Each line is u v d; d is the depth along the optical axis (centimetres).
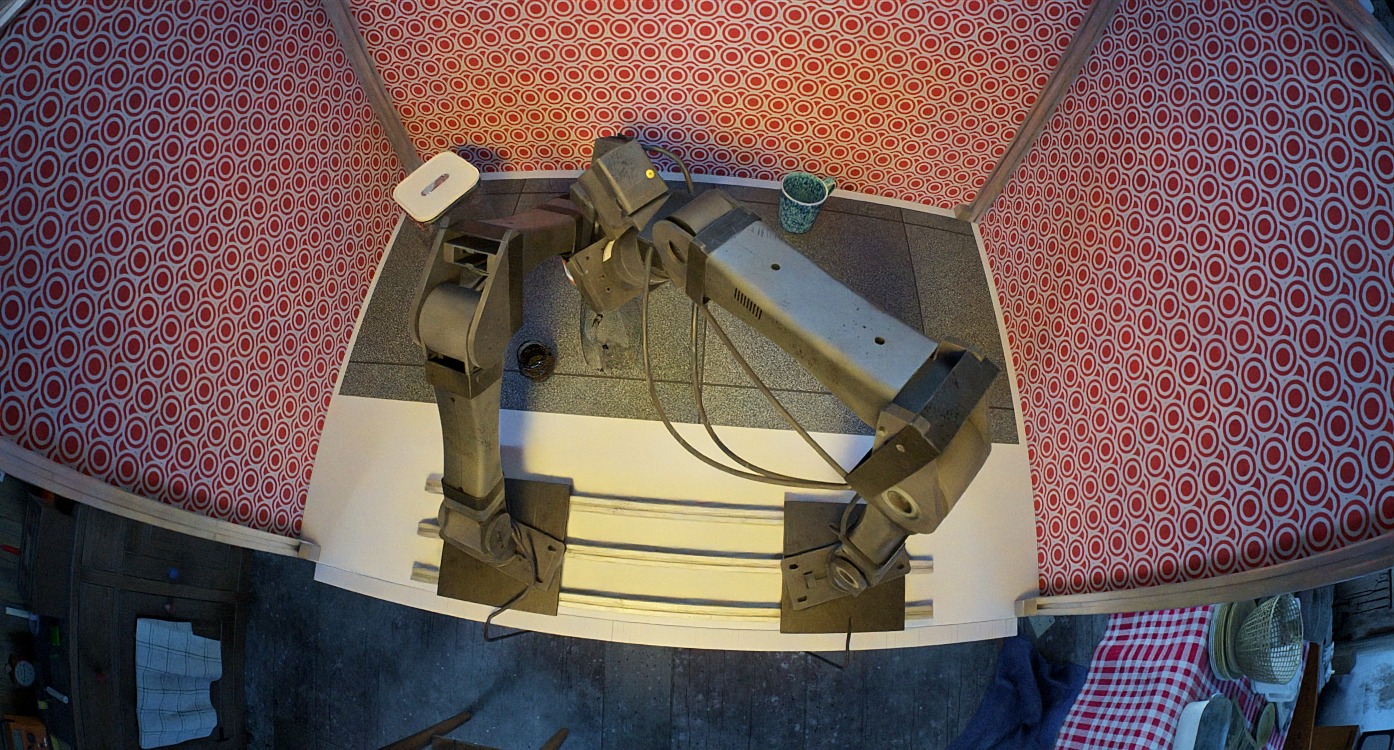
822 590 64.1
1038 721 123.4
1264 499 27.8
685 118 82.2
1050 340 71.2
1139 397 50.0
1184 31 30.1
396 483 70.4
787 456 74.7
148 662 69.2
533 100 77.9
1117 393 54.6
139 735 56.3
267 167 50.1
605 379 78.0
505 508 57.2
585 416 75.9
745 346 81.0
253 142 45.7
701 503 71.7
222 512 48.2
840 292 32.0
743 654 139.1
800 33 63.5
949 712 131.5
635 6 60.6
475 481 49.1
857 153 86.1
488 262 39.2
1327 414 20.1
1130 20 39.1
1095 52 49.1
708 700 133.6
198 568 103.7
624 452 74.0
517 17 61.2
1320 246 19.4
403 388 76.1
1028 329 77.8
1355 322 16.0
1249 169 27.2
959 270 89.5
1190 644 70.0
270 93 45.7
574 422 75.4
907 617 64.3
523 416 75.5
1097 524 56.2
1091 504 58.2
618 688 133.9
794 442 75.6
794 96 75.6
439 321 38.4
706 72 72.4
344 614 134.8
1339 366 18.5
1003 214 84.6
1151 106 40.9
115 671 57.7
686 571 68.1
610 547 68.9
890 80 69.2
